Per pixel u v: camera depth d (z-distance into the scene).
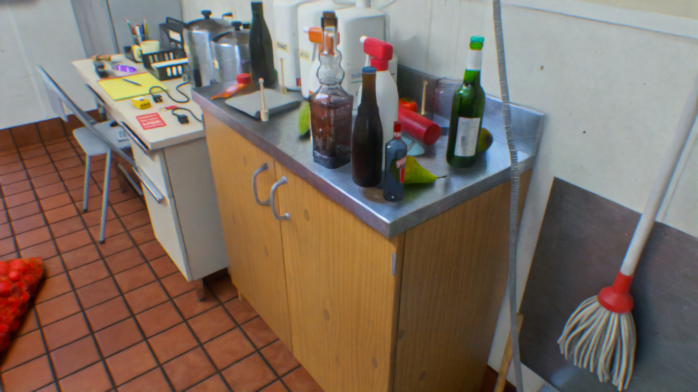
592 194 1.020
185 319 1.834
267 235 1.393
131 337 1.749
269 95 1.349
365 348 1.130
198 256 1.797
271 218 1.326
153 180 1.726
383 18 1.174
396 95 0.934
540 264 1.194
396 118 0.959
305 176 1.029
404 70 1.313
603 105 0.940
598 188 1.007
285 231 1.278
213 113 1.346
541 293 1.222
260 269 1.543
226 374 1.618
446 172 1.001
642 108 0.884
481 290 1.210
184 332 1.776
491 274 1.208
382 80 0.910
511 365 1.405
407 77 1.313
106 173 2.113
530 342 1.310
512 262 1.100
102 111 2.388
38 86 3.044
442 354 1.223
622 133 0.929
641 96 0.878
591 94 0.952
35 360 1.647
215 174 1.589
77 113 1.916
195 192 1.673
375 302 1.019
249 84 1.481
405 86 1.331
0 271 1.814
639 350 1.051
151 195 1.835
